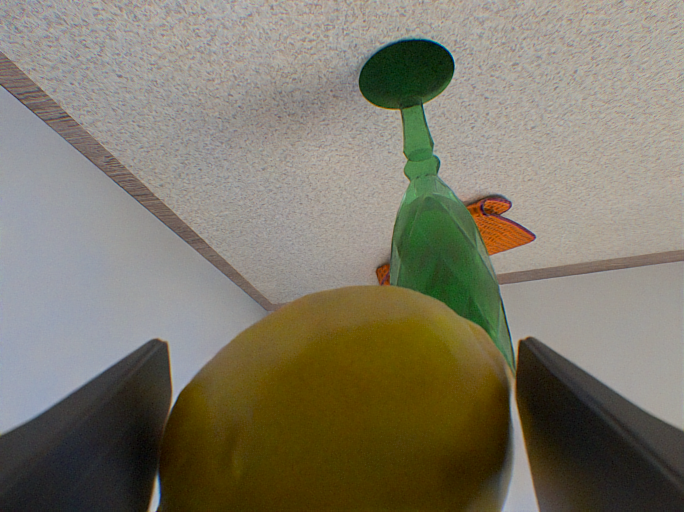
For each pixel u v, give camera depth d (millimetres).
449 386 72
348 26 287
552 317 843
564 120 401
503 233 617
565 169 482
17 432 59
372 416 67
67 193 355
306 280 725
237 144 386
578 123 408
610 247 727
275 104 345
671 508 51
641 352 809
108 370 75
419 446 67
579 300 847
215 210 486
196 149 386
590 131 421
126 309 413
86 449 63
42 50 280
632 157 473
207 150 389
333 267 683
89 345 357
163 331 473
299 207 499
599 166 483
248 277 686
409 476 66
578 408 68
